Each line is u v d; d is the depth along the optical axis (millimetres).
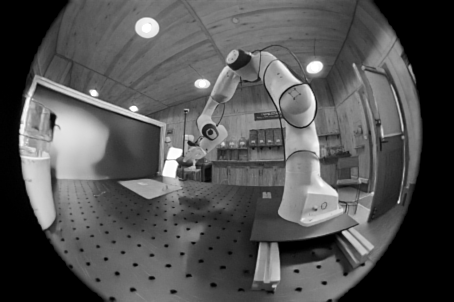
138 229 223
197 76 3122
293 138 325
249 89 3689
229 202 530
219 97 586
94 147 527
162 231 249
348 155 1761
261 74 401
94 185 402
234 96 3853
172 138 4604
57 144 237
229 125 3748
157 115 5276
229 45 2089
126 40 1445
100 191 368
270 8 1137
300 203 234
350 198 1129
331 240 128
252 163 2748
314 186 237
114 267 59
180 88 3649
